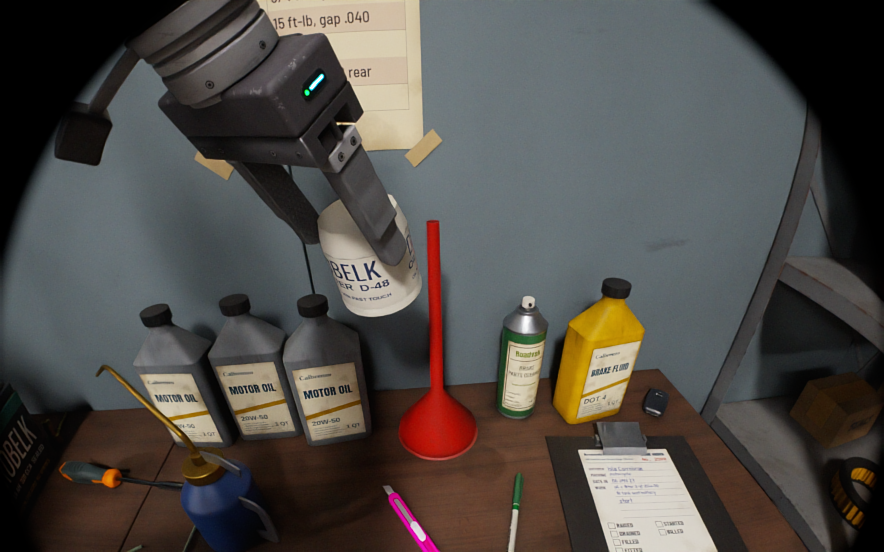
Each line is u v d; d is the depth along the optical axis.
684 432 0.621
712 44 0.450
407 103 0.474
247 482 0.447
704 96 0.493
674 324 0.719
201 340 0.545
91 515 0.493
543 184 0.551
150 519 0.495
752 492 0.516
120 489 0.534
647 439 0.607
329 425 0.590
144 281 0.563
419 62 0.448
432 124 0.492
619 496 0.521
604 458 0.577
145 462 0.579
